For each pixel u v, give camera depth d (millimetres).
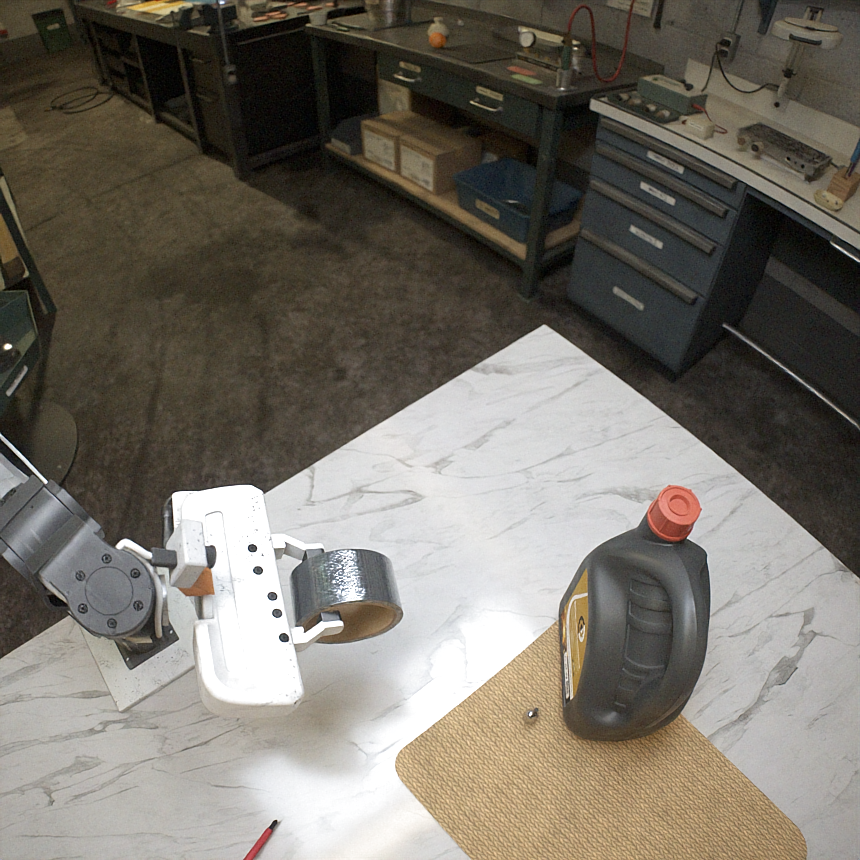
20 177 3530
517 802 563
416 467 864
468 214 2441
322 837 543
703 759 576
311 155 3310
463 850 530
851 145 1473
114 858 511
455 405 940
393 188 2700
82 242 2798
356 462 870
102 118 4185
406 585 745
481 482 846
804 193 1268
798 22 1077
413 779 584
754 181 1325
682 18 1700
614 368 2117
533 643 687
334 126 3349
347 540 788
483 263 2537
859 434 1902
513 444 889
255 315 2327
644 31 1855
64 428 1938
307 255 2594
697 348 1974
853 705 597
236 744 610
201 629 391
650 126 1496
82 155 3650
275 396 2040
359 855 530
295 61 2876
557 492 832
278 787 579
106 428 1956
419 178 2566
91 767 576
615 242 1889
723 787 551
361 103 3606
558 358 1008
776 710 607
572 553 769
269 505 823
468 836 540
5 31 6158
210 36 2445
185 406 2016
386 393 2042
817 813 522
